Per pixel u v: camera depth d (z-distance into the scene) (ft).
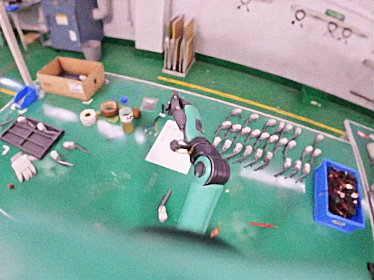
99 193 2.852
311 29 7.875
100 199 2.793
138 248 0.169
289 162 3.423
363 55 7.682
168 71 9.673
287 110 8.877
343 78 8.839
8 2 9.193
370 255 2.438
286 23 8.102
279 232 2.698
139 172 3.163
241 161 3.464
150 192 2.963
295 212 2.921
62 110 3.879
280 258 0.194
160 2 8.306
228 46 9.828
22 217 0.167
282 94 9.693
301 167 3.517
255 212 2.891
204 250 0.188
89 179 2.977
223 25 9.125
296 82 9.933
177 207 2.853
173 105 1.957
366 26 6.798
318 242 2.602
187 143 1.820
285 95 9.672
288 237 2.651
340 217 2.528
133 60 10.354
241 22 8.758
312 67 9.095
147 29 9.460
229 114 4.252
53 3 8.224
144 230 0.418
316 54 8.577
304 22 7.780
